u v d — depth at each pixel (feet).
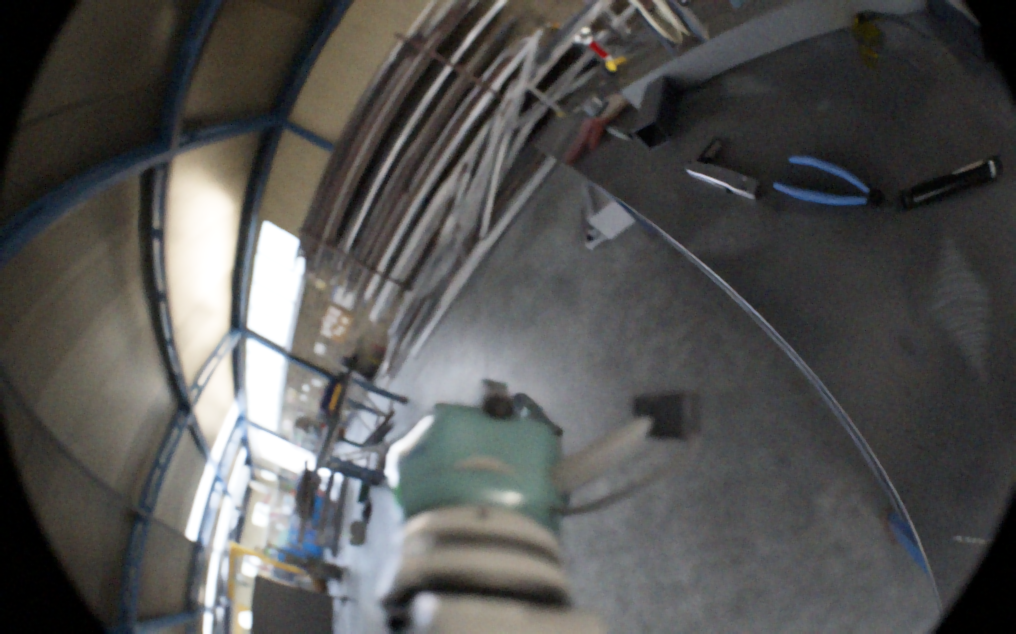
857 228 0.560
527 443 0.354
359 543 10.156
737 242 1.009
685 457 0.257
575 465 0.324
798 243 0.766
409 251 18.014
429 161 15.063
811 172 0.762
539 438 0.367
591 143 2.509
